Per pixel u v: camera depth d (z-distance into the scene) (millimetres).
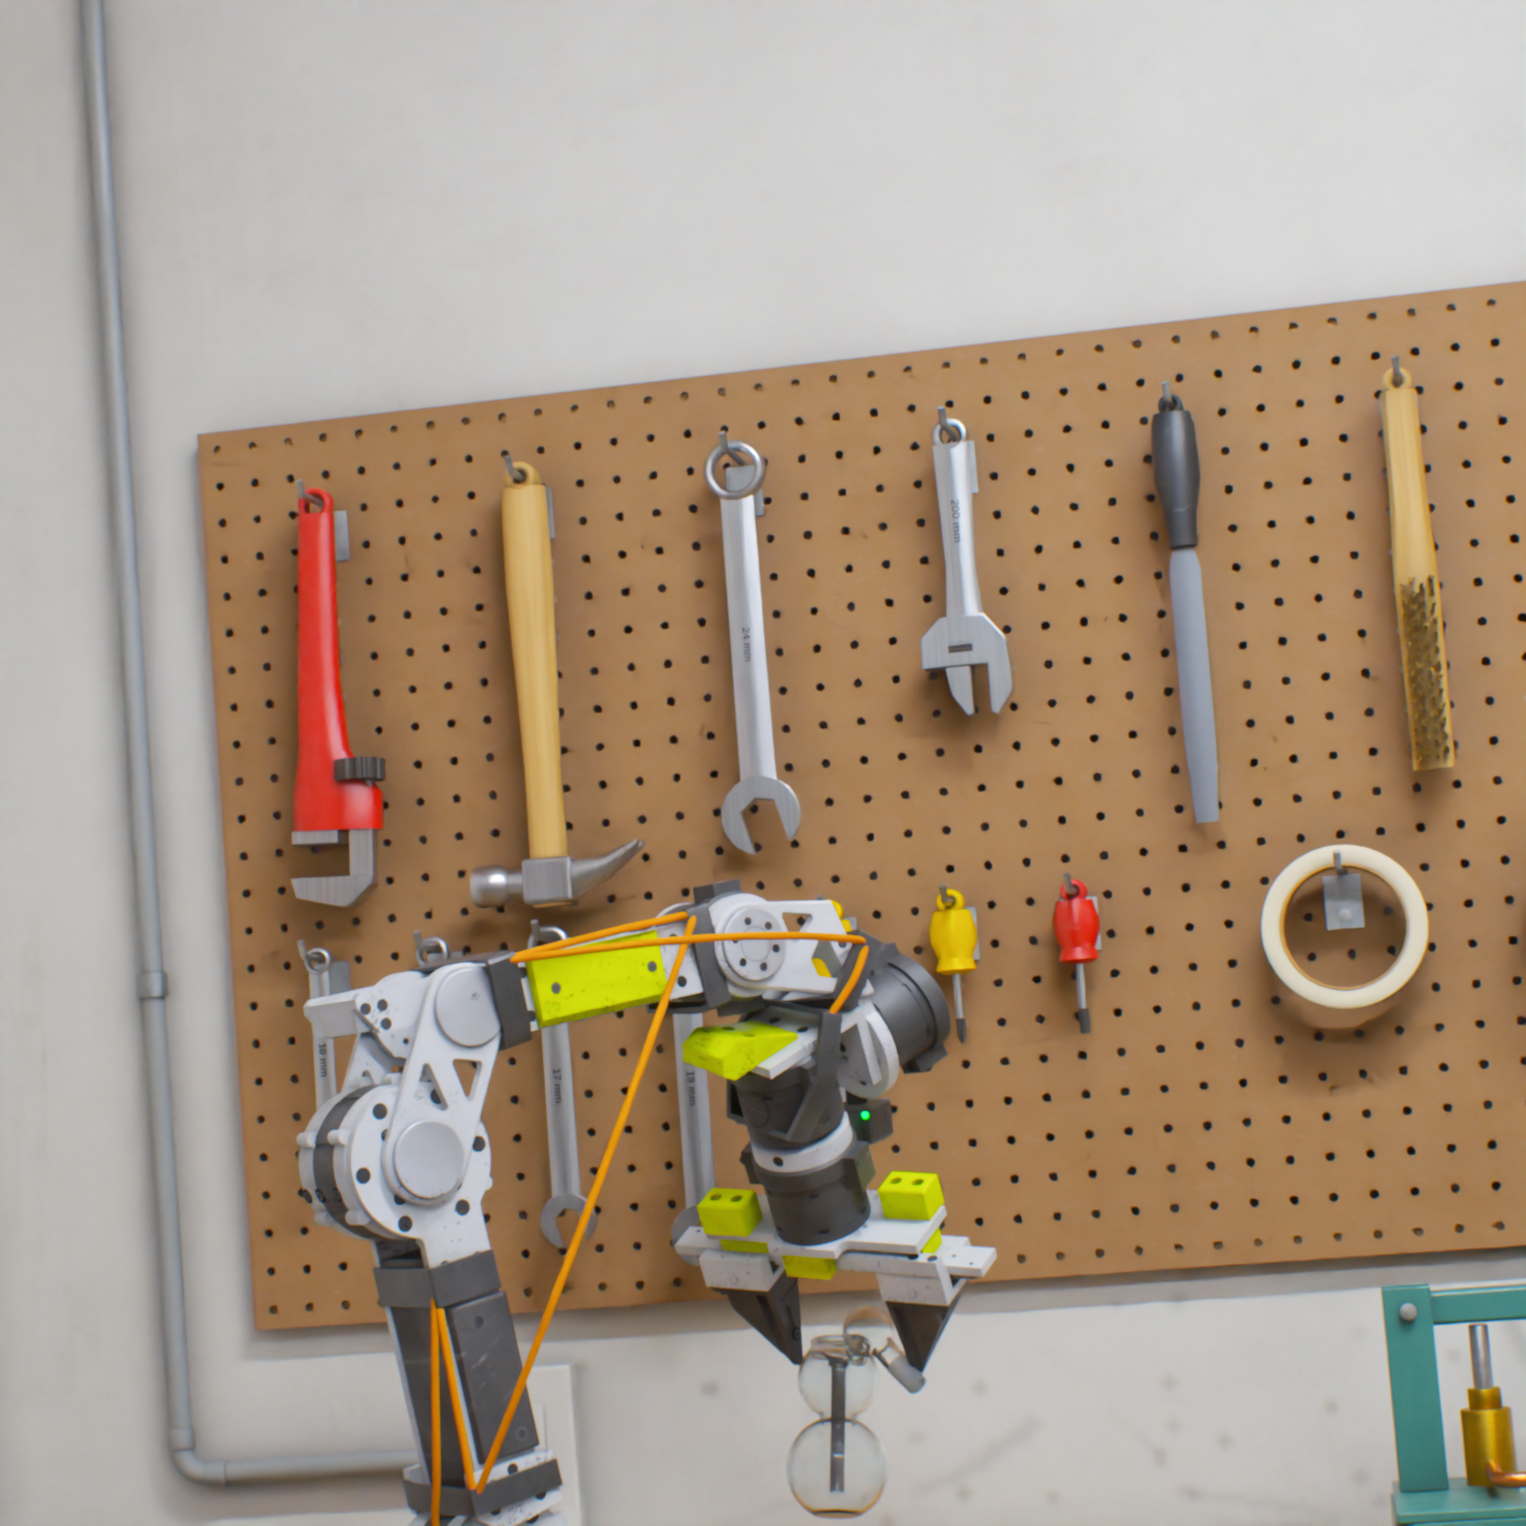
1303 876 2298
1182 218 2404
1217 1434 2338
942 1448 2372
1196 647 2328
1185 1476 2340
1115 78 2420
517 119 2499
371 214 2514
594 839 2433
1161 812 2360
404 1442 2443
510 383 2485
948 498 2369
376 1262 1949
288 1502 2455
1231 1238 2330
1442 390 2346
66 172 2561
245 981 2473
